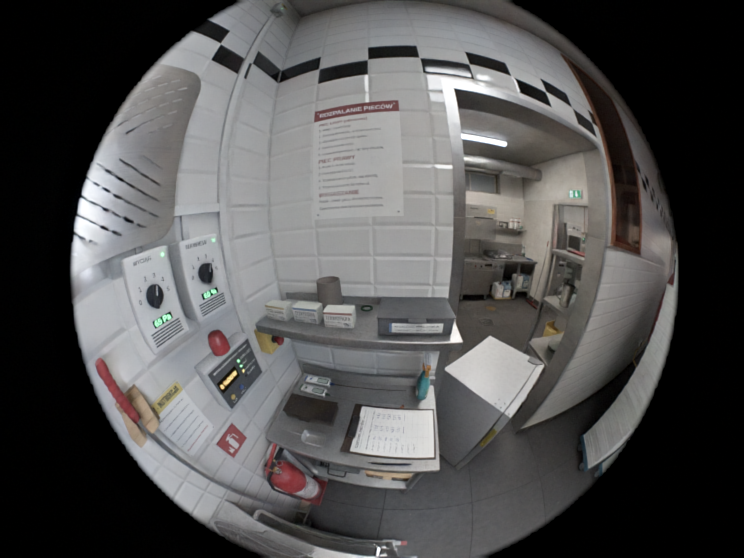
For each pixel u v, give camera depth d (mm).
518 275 3195
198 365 292
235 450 302
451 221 553
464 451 707
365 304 664
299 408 562
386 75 415
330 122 501
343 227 609
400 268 622
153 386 139
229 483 183
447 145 480
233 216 453
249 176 489
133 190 99
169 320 198
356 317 577
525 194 3199
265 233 620
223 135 316
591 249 527
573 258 761
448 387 844
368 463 393
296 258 666
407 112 462
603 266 448
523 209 3385
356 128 500
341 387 737
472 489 535
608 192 332
